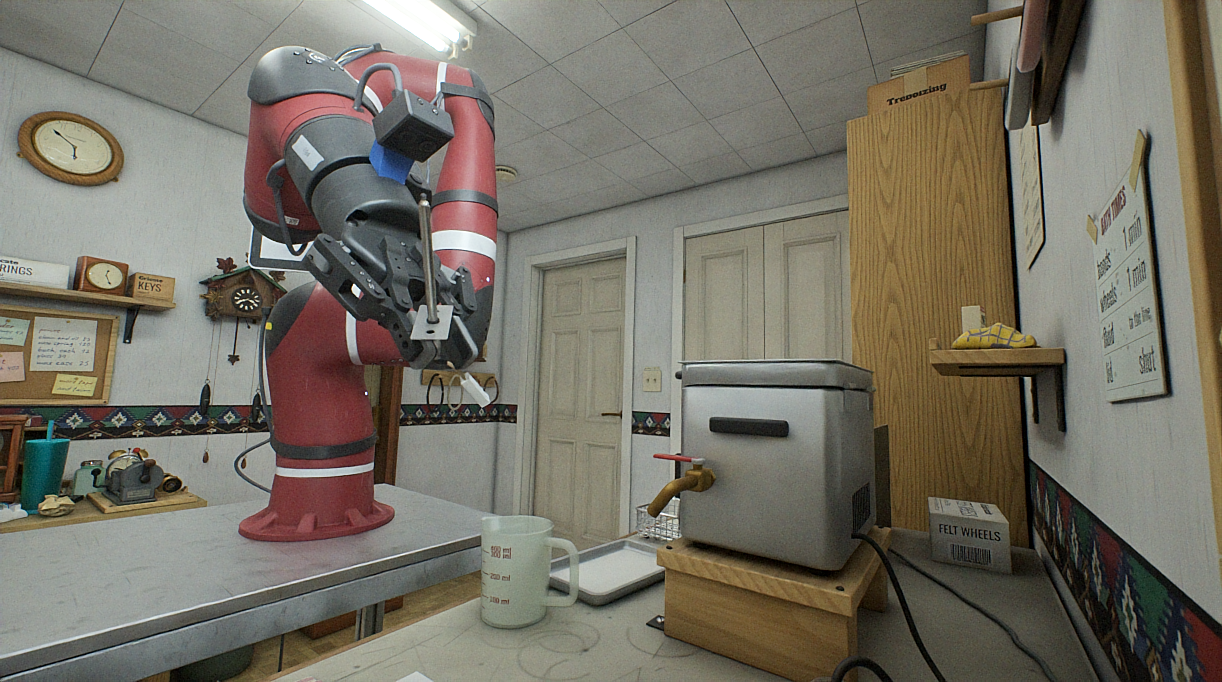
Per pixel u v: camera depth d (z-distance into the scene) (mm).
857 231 1156
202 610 472
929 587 659
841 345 2121
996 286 991
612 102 1883
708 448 510
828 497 439
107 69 1768
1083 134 438
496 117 2009
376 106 711
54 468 1373
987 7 1378
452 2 1415
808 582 430
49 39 1619
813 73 1682
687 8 1413
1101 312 395
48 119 1711
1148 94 291
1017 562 772
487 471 3270
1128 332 334
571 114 1973
